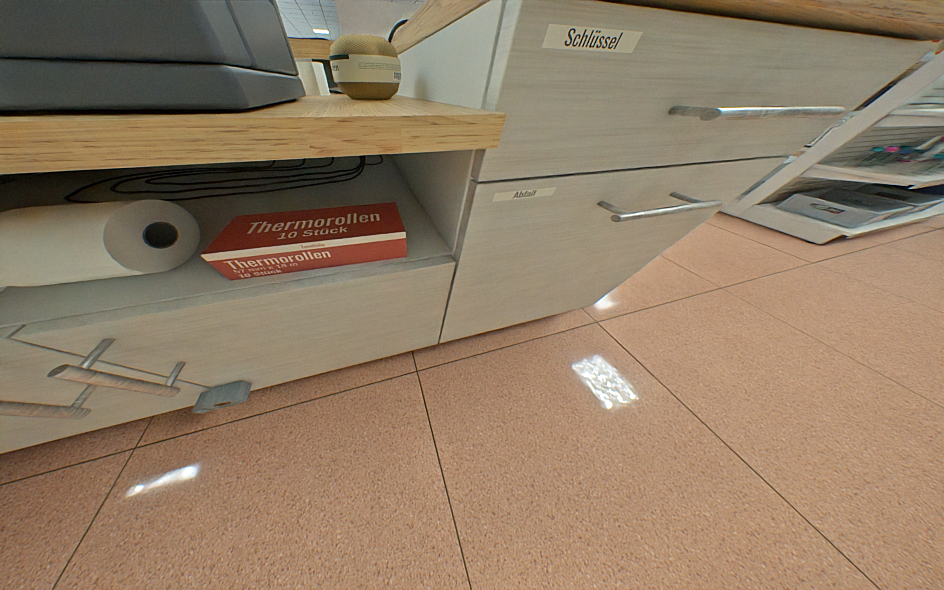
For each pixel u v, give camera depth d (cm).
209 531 37.9
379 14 594.9
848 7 15.5
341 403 53.4
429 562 35.7
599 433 49.3
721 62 18.3
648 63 16.9
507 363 61.6
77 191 47.7
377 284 29.9
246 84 13.0
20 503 40.2
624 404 53.9
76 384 29.5
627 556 36.4
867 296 83.4
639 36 15.3
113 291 25.4
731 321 73.7
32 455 45.4
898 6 16.5
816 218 112.4
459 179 24.6
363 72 25.8
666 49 16.4
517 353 64.0
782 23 18.5
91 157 11.3
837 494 42.2
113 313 23.3
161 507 40.0
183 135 11.5
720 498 41.6
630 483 43.1
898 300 82.0
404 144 14.8
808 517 39.9
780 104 23.8
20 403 23.5
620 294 82.8
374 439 48.0
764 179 145.0
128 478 42.9
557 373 59.6
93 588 33.5
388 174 60.2
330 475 43.5
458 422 50.7
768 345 66.9
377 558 35.9
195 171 59.6
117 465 44.3
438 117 14.1
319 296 28.6
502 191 23.0
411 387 56.4
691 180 30.4
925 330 71.7
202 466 44.4
